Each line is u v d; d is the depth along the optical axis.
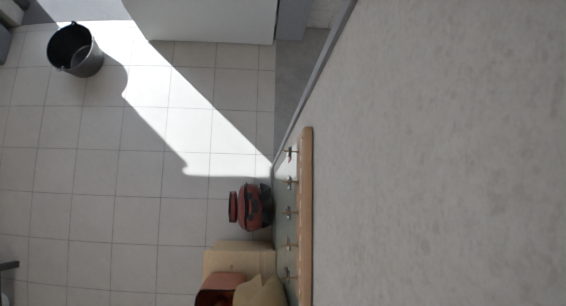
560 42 0.088
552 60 0.093
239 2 1.570
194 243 1.795
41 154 1.794
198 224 1.814
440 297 0.159
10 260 1.675
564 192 0.089
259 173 1.890
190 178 1.851
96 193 1.790
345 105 0.360
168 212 1.810
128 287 1.723
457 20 0.150
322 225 0.462
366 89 0.290
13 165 1.766
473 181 0.139
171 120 1.896
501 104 0.121
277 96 1.976
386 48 0.244
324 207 0.453
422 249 0.182
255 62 2.000
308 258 0.522
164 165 1.850
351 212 0.325
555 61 0.092
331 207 0.411
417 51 0.194
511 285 0.110
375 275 0.253
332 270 0.394
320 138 0.497
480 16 0.132
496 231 0.121
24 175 1.764
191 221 1.813
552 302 0.088
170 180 1.840
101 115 1.864
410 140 0.203
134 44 1.953
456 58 0.152
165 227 1.795
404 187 0.209
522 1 0.105
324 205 0.453
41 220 1.733
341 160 0.370
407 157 0.207
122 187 1.809
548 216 0.095
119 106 1.882
